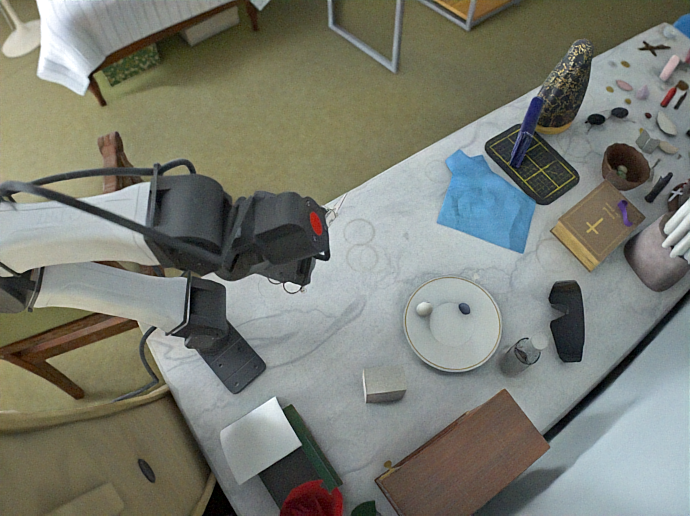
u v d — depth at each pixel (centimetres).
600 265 76.6
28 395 145.7
